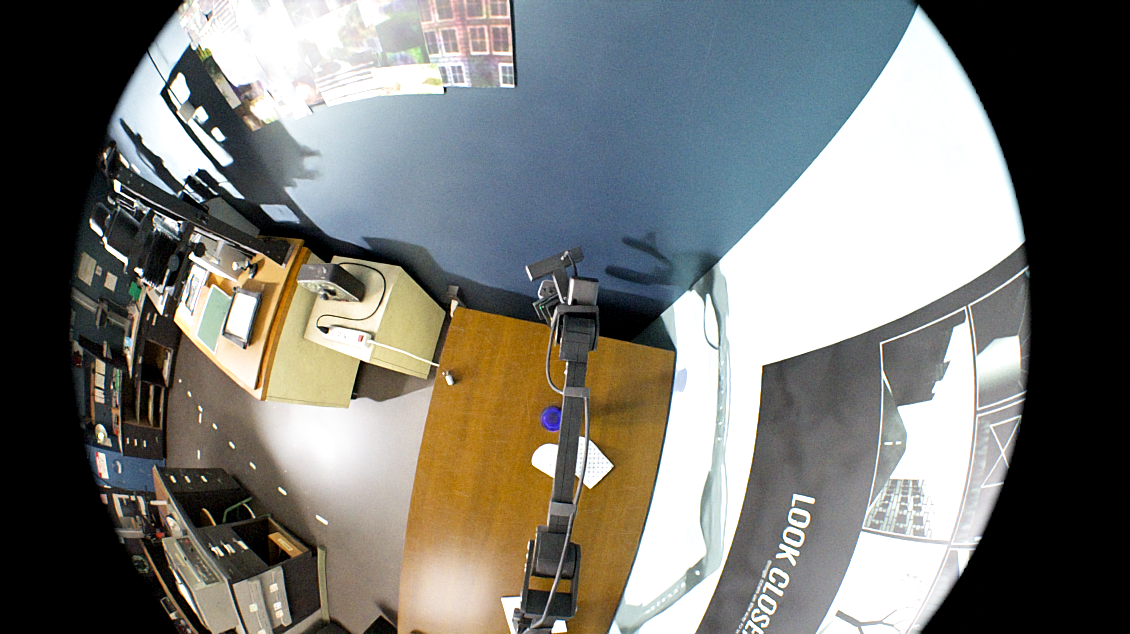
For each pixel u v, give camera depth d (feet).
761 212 1.433
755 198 1.353
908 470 0.300
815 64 0.506
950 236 0.225
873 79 0.356
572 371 1.612
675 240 1.989
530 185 1.798
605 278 2.849
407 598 1.870
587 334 1.662
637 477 2.303
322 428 4.586
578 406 1.535
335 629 2.872
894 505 0.298
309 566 3.258
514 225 2.296
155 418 3.494
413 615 1.800
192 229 1.413
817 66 0.508
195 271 2.902
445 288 4.212
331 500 4.156
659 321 3.405
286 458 4.324
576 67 0.957
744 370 1.482
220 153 1.355
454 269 3.438
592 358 2.611
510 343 2.650
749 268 1.598
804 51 0.487
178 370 4.651
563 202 1.901
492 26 0.790
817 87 0.593
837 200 0.804
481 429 2.430
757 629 0.532
